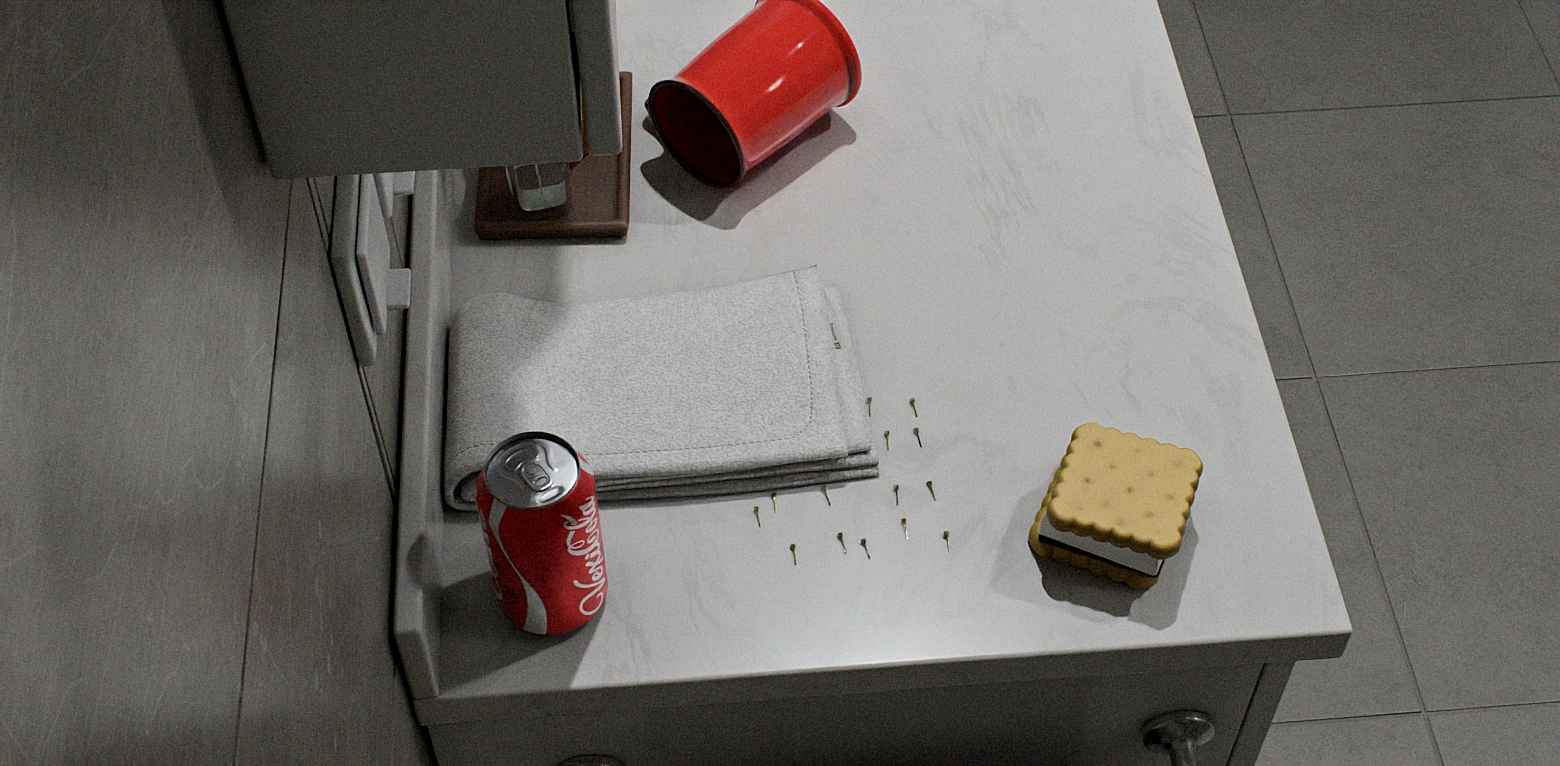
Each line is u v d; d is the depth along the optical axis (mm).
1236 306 1245
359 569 944
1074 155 1330
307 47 730
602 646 1089
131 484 565
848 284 1256
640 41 1401
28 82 497
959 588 1113
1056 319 1238
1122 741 1195
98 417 537
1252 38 2691
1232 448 1175
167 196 627
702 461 1140
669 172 1319
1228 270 1264
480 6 722
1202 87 2628
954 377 1209
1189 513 1090
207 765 628
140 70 605
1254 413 1191
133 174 589
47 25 516
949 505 1148
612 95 763
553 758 1151
